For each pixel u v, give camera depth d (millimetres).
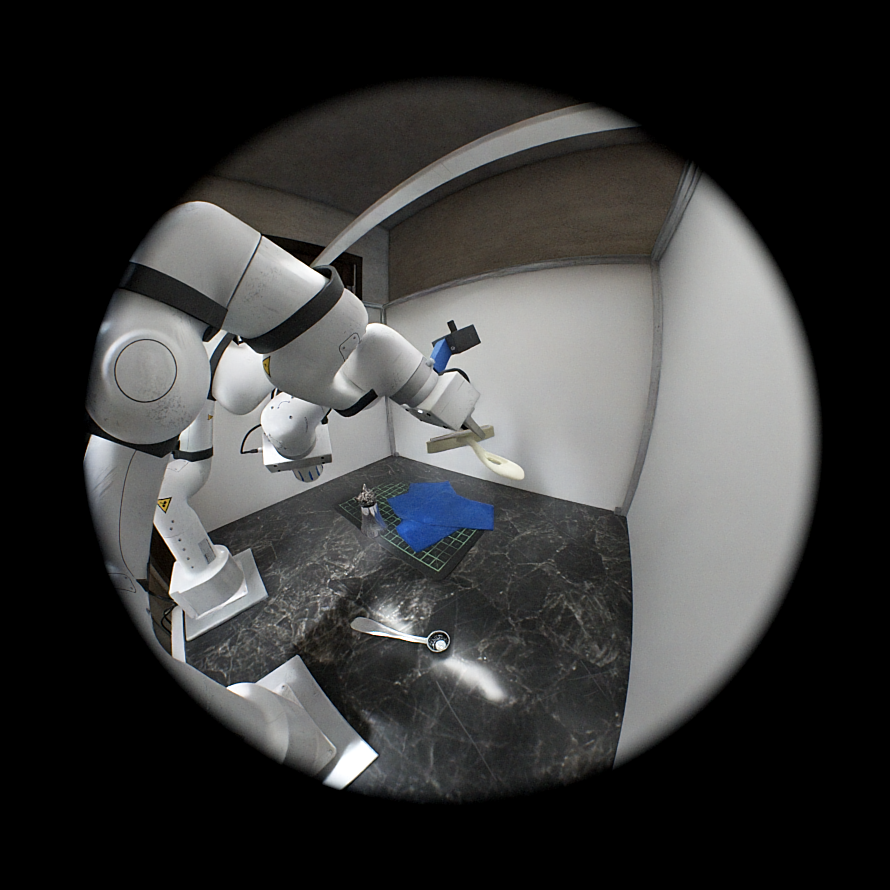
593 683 165
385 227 1184
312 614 281
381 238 1203
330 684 175
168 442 94
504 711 155
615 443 506
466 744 118
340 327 164
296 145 352
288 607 282
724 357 141
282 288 107
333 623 273
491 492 707
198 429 268
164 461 109
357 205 890
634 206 465
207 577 220
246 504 525
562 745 100
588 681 170
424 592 356
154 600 224
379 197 856
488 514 586
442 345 301
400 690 184
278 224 665
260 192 505
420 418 357
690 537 176
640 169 360
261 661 174
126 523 66
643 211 455
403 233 1165
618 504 533
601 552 407
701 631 91
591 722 116
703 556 138
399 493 708
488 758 100
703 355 190
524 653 233
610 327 436
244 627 216
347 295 162
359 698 165
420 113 338
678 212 147
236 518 495
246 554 371
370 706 157
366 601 327
